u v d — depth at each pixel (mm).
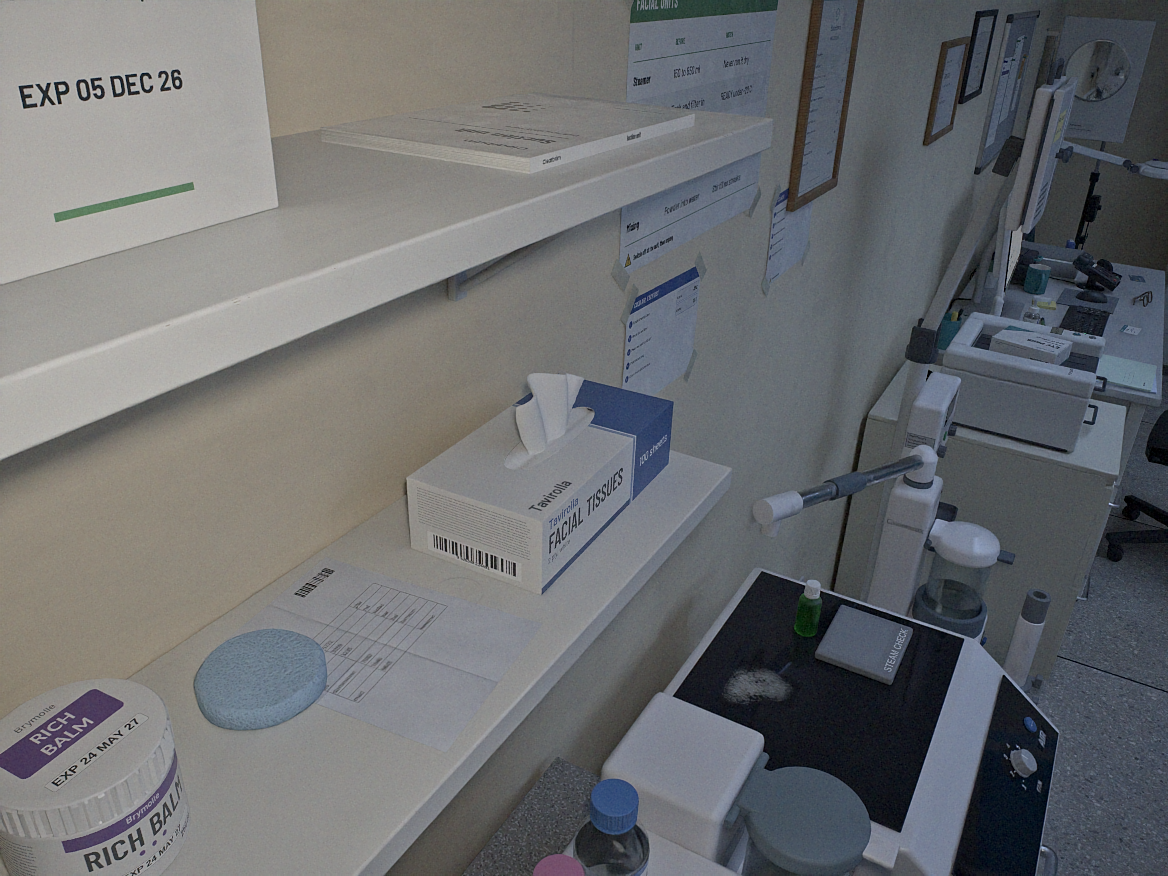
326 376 653
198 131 356
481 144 510
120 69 320
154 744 426
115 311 283
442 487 659
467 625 619
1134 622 2870
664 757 895
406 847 485
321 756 515
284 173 466
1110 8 4559
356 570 670
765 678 1275
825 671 1291
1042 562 2422
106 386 263
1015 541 2438
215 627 609
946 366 2410
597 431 746
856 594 2747
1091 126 4232
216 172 368
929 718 1215
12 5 283
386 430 728
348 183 450
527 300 862
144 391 275
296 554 673
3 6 280
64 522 502
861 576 2715
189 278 313
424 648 597
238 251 343
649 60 947
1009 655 1409
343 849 461
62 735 428
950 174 2802
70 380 253
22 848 404
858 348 2252
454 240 388
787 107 1355
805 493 1379
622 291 1032
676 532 737
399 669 579
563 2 788
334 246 353
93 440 505
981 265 3164
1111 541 3142
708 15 1041
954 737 1204
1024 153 1635
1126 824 2176
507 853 1041
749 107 1220
